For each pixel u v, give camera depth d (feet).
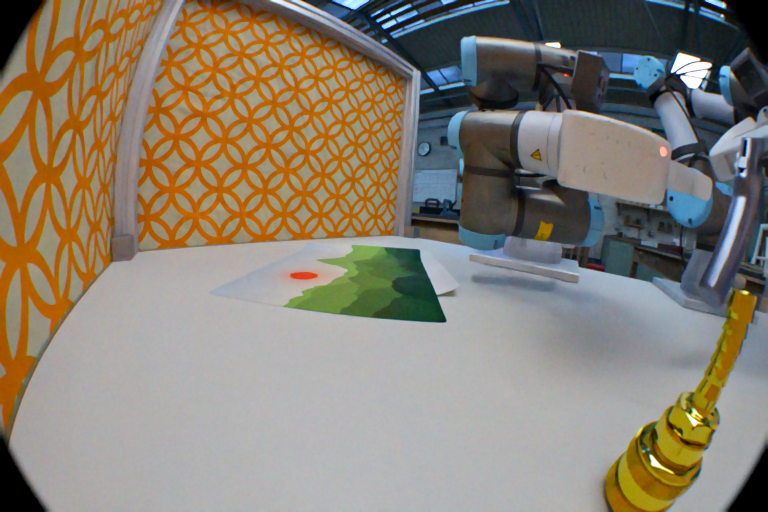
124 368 0.235
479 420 0.280
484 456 0.218
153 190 1.006
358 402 0.314
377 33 14.691
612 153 0.290
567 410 0.270
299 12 1.235
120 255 0.761
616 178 0.297
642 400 0.233
